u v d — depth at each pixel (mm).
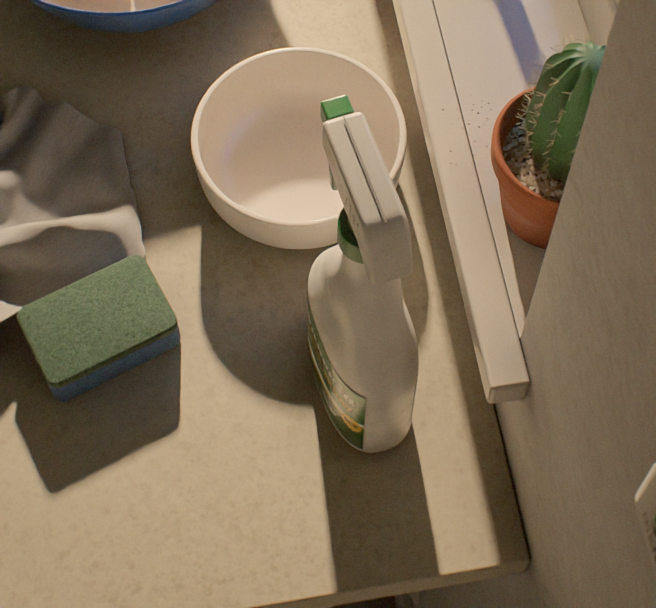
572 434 705
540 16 935
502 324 807
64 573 843
